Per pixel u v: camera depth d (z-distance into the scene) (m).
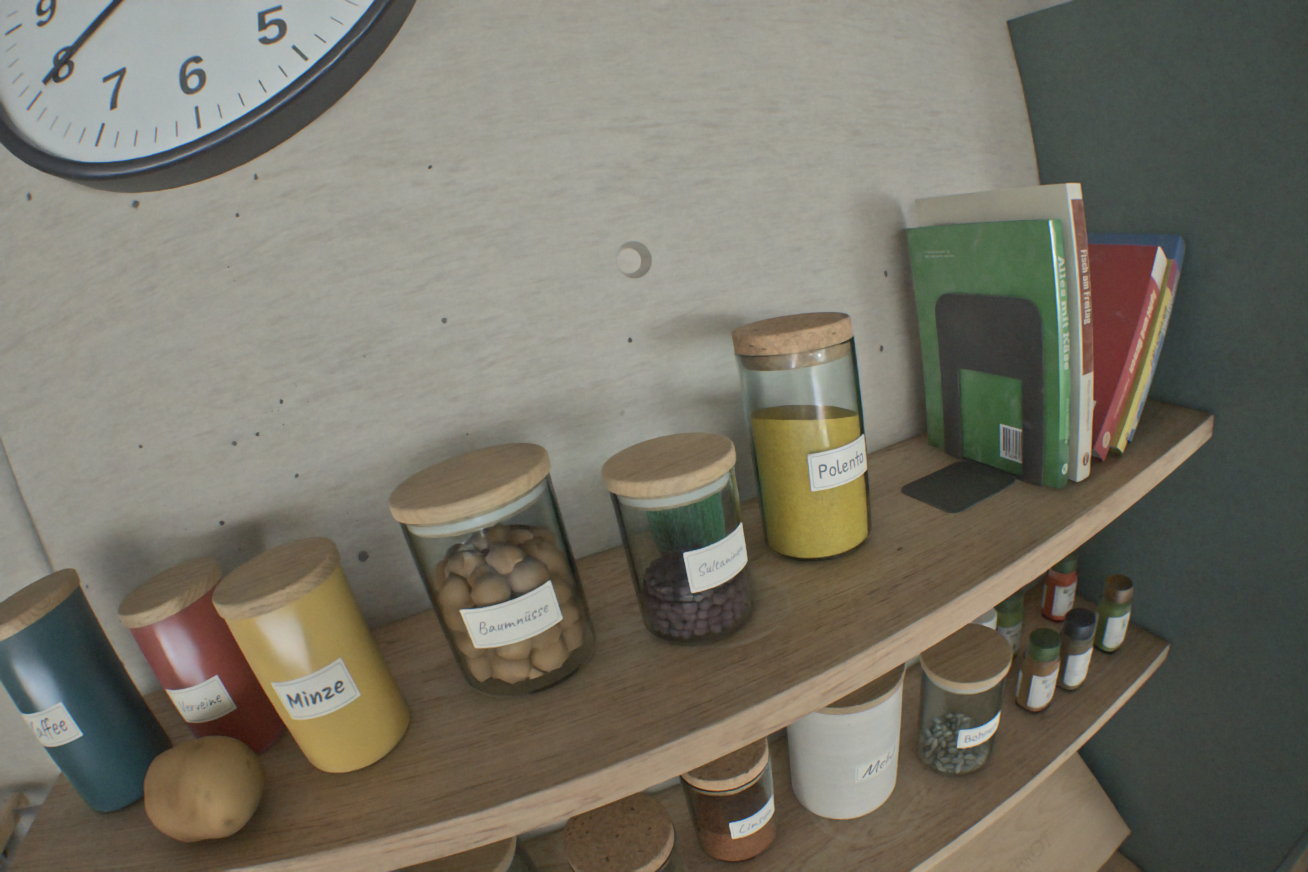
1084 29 0.440
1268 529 0.420
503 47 0.396
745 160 0.486
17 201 0.281
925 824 0.499
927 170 0.550
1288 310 0.346
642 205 0.469
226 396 0.397
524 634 0.343
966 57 0.531
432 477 0.366
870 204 0.537
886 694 0.478
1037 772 0.503
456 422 0.466
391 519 0.468
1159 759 0.602
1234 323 0.416
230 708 0.315
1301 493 0.371
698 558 0.351
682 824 0.587
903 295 0.577
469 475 0.351
